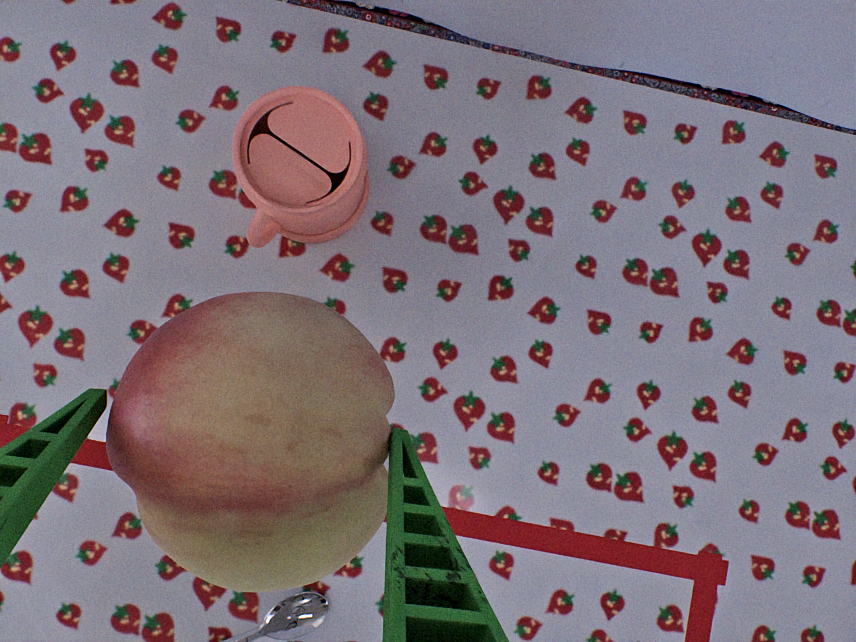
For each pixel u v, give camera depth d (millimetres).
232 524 152
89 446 493
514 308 525
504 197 529
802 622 529
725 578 526
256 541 155
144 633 489
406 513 146
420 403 515
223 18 519
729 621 524
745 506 531
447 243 523
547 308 527
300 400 154
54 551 487
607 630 516
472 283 523
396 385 514
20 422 490
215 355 155
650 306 534
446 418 515
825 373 542
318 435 153
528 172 532
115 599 489
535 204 531
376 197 521
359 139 430
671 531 525
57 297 497
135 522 493
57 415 154
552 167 534
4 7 506
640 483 525
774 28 453
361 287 516
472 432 517
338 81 524
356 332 181
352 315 514
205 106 514
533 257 528
